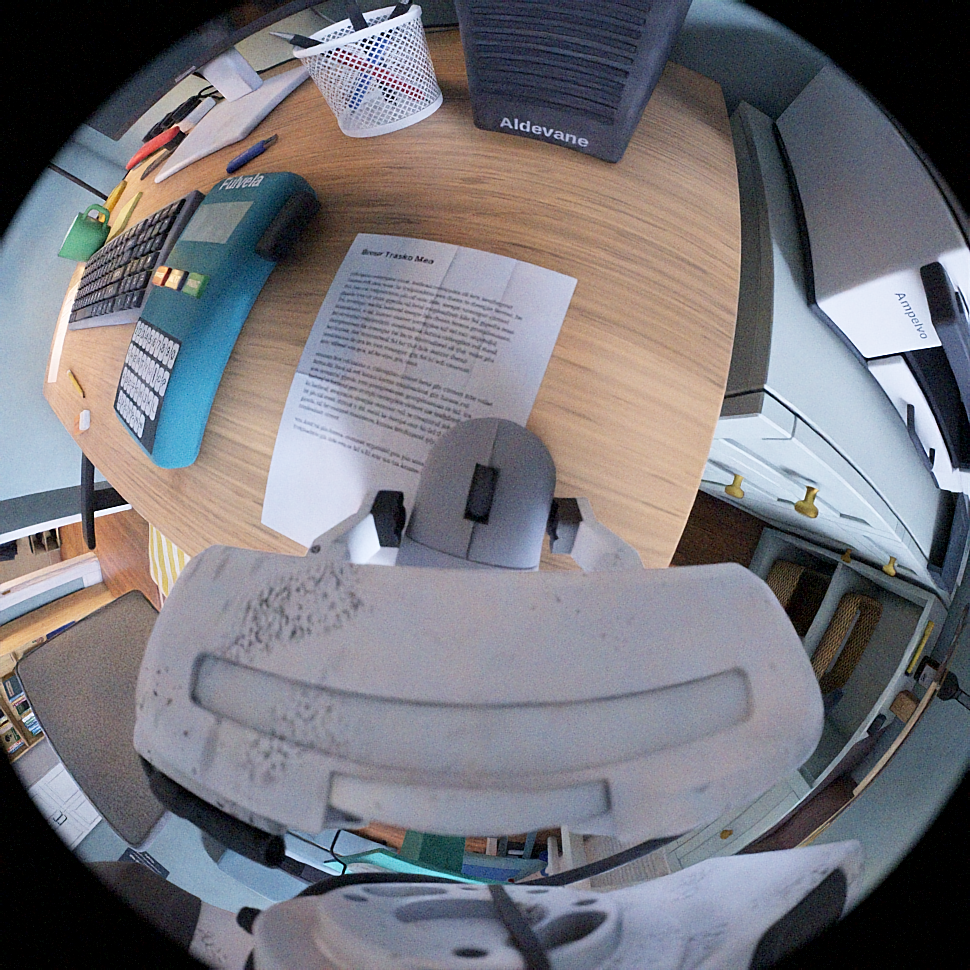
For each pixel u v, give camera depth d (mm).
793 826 211
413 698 57
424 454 151
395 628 70
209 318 114
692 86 84
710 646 67
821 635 492
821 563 766
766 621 69
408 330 143
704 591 81
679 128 105
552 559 155
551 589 82
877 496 155
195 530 167
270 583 75
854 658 439
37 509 382
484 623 74
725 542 882
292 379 150
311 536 160
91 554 1094
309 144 122
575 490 150
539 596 80
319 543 99
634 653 67
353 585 79
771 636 64
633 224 128
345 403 150
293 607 71
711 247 125
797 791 256
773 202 124
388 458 152
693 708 56
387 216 134
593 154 111
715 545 885
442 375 146
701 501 870
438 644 68
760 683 55
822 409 151
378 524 119
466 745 52
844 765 213
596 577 87
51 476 353
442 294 140
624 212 127
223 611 65
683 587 83
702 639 68
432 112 115
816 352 145
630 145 115
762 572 790
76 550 1182
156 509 169
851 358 140
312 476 156
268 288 142
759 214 141
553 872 885
